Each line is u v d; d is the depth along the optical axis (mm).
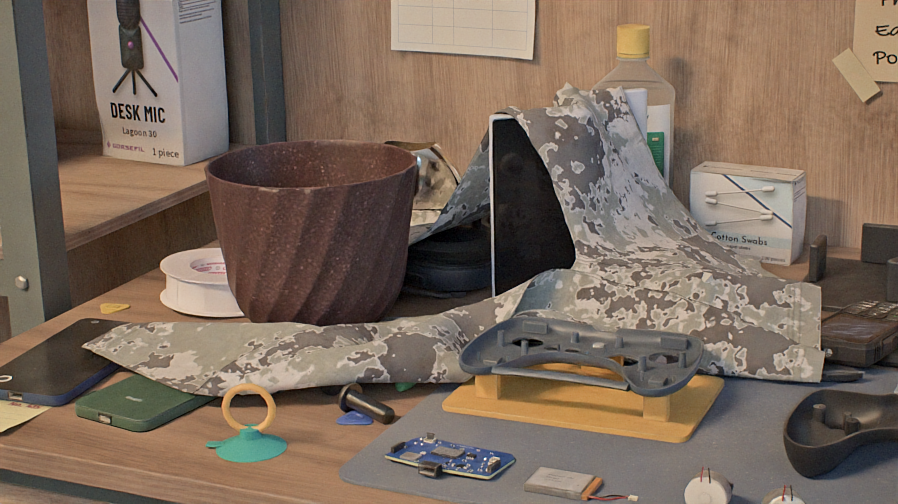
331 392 1086
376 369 1062
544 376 1017
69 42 1700
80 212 1383
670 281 1150
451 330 1112
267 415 1000
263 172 1248
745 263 1297
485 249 1276
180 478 967
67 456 1002
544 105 1490
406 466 968
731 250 1312
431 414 1046
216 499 960
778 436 999
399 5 1518
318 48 1575
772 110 1400
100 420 1052
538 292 1166
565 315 1126
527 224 1249
